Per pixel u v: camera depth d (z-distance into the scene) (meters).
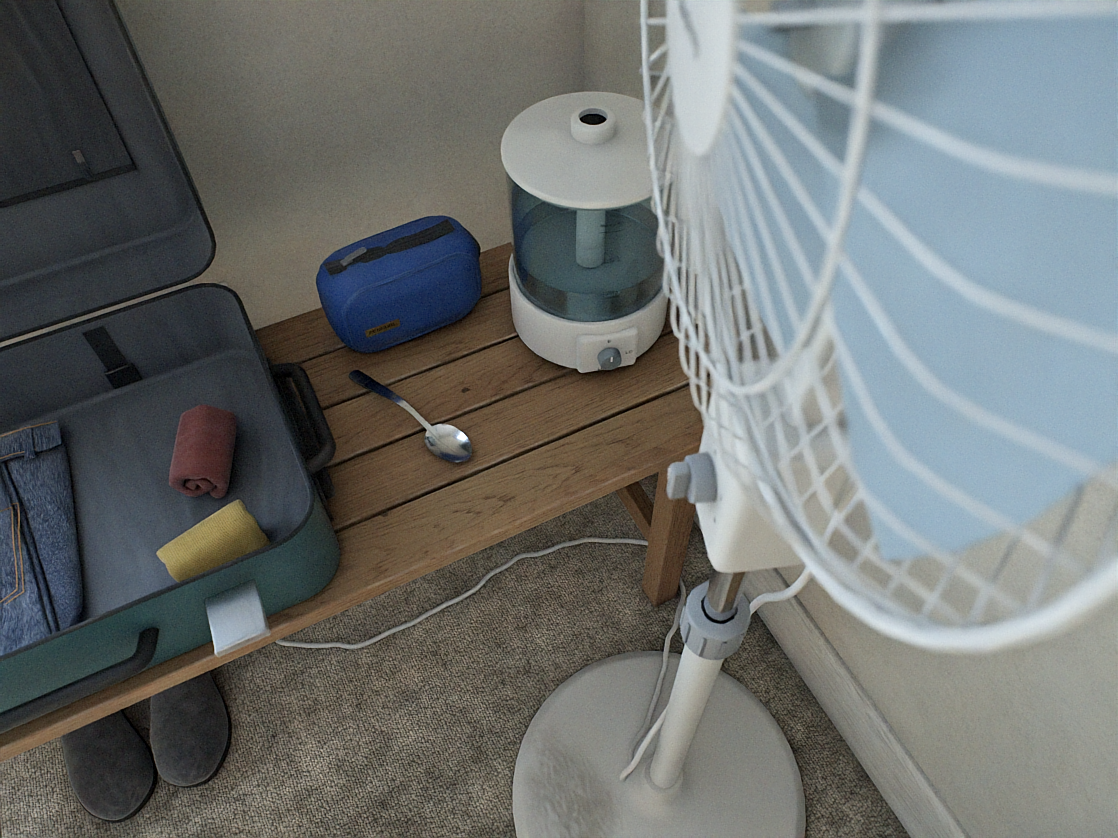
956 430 0.221
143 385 0.968
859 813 1.118
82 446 0.919
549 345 0.949
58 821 1.125
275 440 0.920
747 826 1.081
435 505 0.874
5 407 0.912
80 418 0.942
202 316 0.943
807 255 0.364
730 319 0.287
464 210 1.252
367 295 0.910
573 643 1.262
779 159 0.220
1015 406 0.200
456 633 1.274
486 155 1.197
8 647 0.757
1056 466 0.188
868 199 0.178
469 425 0.934
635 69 1.037
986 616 0.814
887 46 0.257
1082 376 0.181
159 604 0.707
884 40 0.257
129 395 0.960
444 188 1.206
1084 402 0.180
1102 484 0.632
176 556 0.778
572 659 1.247
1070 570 0.693
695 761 1.122
